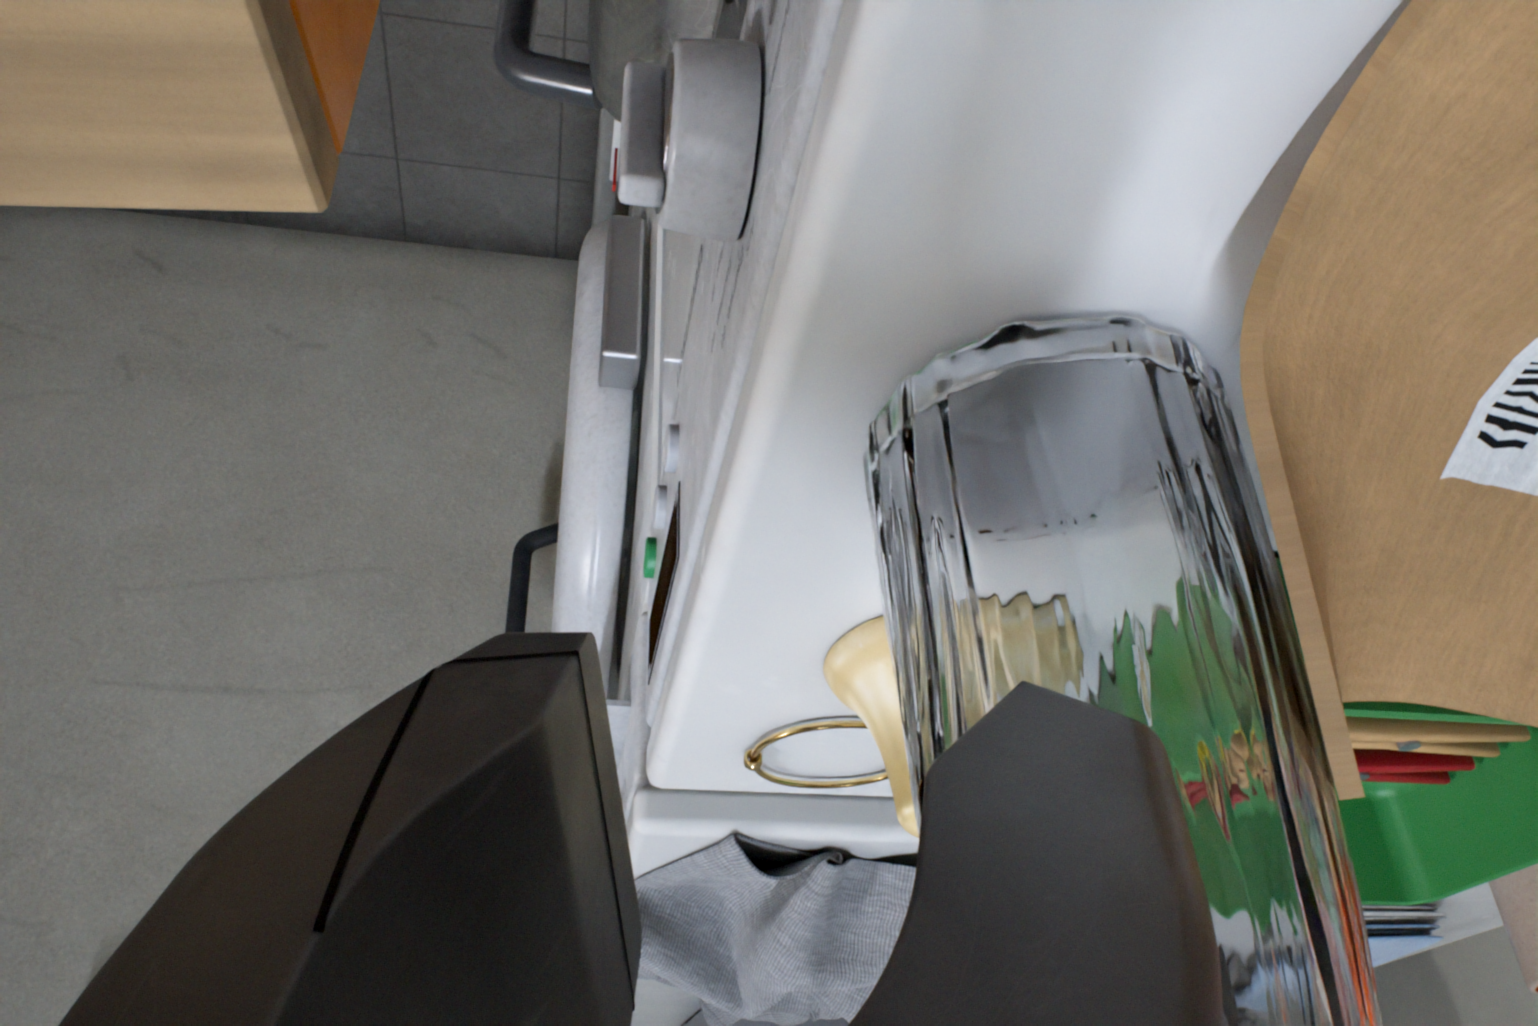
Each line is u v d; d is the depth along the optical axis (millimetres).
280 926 92
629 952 165
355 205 1468
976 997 83
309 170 207
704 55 263
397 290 1476
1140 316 228
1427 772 433
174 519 1247
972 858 97
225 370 1363
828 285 219
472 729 118
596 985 144
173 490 1266
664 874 555
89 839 1059
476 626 1243
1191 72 180
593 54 426
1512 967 835
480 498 1330
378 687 1186
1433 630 268
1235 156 195
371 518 1291
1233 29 174
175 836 1074
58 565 1196
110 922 1026
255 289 1436
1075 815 104
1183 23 173
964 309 225
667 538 420
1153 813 105
